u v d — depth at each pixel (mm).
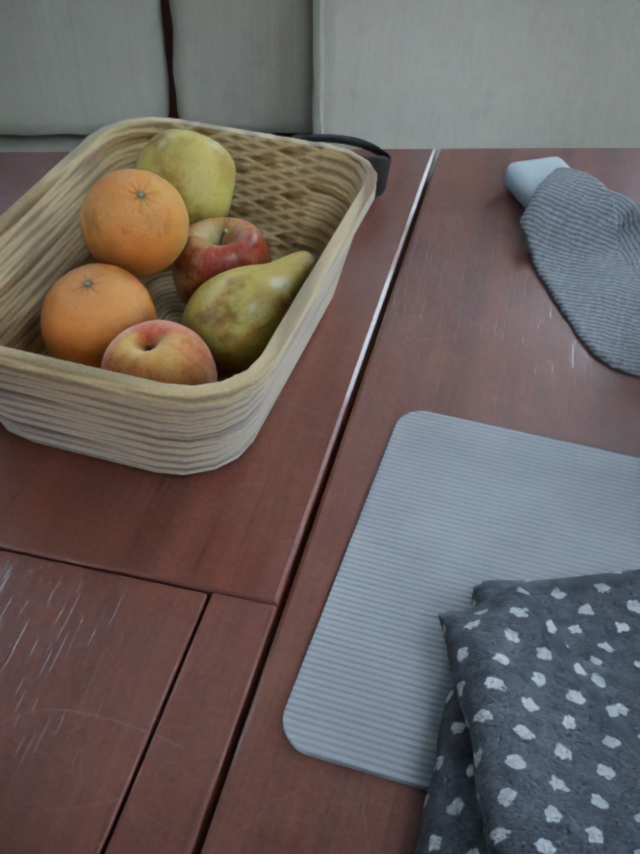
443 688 502
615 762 436
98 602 541
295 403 665
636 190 889
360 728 484
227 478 612
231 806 457
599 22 1278
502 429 646
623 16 1277
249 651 520
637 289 760
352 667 510
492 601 515
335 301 753
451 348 713
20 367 554
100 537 575
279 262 669
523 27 1275
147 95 1463
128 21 1389
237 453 615
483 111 1325
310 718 488
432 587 549
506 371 696
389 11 1258
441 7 1258
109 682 504
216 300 635
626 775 431
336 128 1331
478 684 457
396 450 629
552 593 542
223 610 539
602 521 588
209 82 1452
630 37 1291
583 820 406
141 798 459
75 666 511
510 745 430
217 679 507
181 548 570
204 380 604
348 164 735
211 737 483
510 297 762
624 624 528
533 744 434
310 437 641
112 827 452
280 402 666
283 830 449
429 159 923
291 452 631
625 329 728
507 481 611
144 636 525
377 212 850
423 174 901
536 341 722
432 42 1278
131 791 462
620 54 1301
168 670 510
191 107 1482
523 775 418
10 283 662
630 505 598
